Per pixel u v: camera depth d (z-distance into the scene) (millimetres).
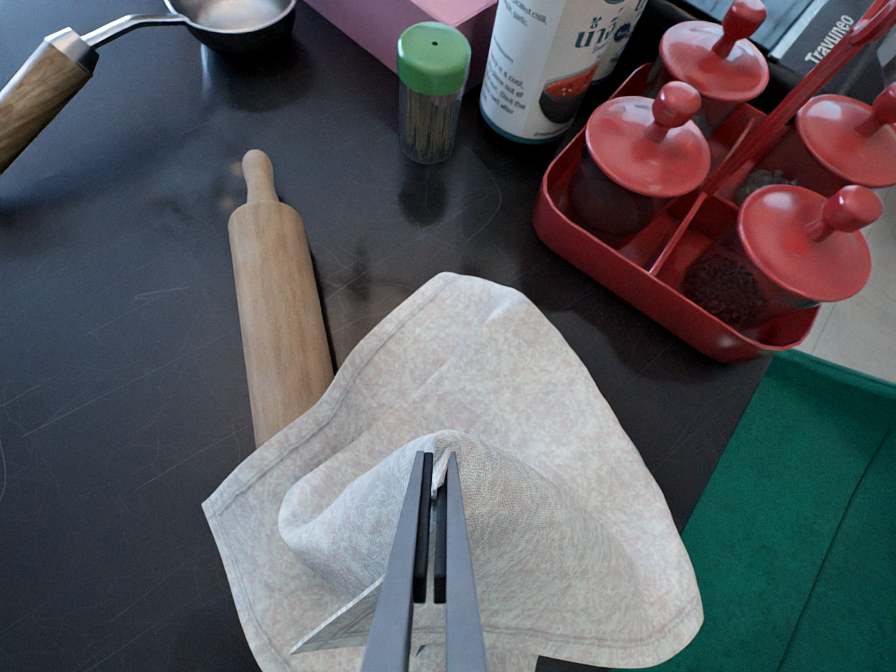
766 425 575
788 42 303
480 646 55
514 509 119
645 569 218
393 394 242
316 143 305
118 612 195
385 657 53
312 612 193
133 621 195
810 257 211
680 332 267
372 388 237
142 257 260
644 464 234
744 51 266
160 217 271
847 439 547
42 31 317
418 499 81
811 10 320
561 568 153
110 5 334
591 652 178
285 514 172
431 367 251
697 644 476
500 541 120
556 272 286
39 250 255
